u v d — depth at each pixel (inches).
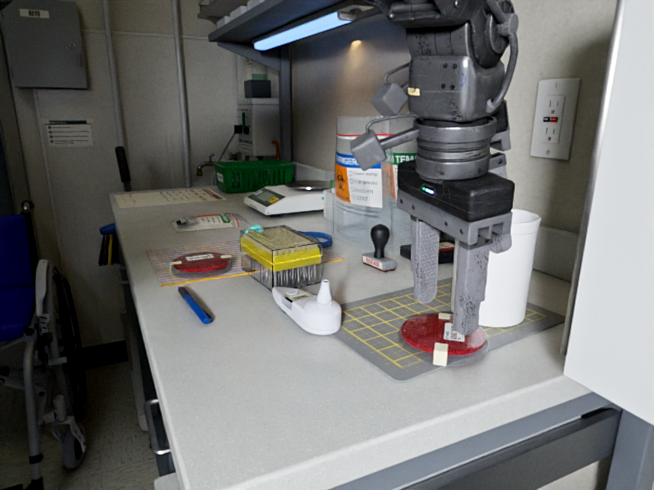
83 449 62.01
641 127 12.40
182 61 79.51
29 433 52.47
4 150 73.29
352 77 48.36
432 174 16.01
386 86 18.05
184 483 12.78
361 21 45.58
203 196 53.98
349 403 16.12
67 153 75.69
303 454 13.74
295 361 18.79
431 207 16.95
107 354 86.62
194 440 14.30
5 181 76.00
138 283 27.11
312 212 45.87
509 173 31.55
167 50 78.10
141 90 77.96
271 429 14.80
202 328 21.59
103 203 79.86
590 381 14.65
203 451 13.84
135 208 47.44
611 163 13.23
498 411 16.56
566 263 27.43
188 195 54.57
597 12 24.96
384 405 16.02
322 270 29.40
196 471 13.08
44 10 67.45
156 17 76.24
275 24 44.71
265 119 65.72
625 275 13.26
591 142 26.13
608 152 13.27
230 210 46.65
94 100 75.42
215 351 19.55
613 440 24.53
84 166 77.21
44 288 61.41
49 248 78.13
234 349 19.72
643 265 12.78
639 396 13.32
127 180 61.41
